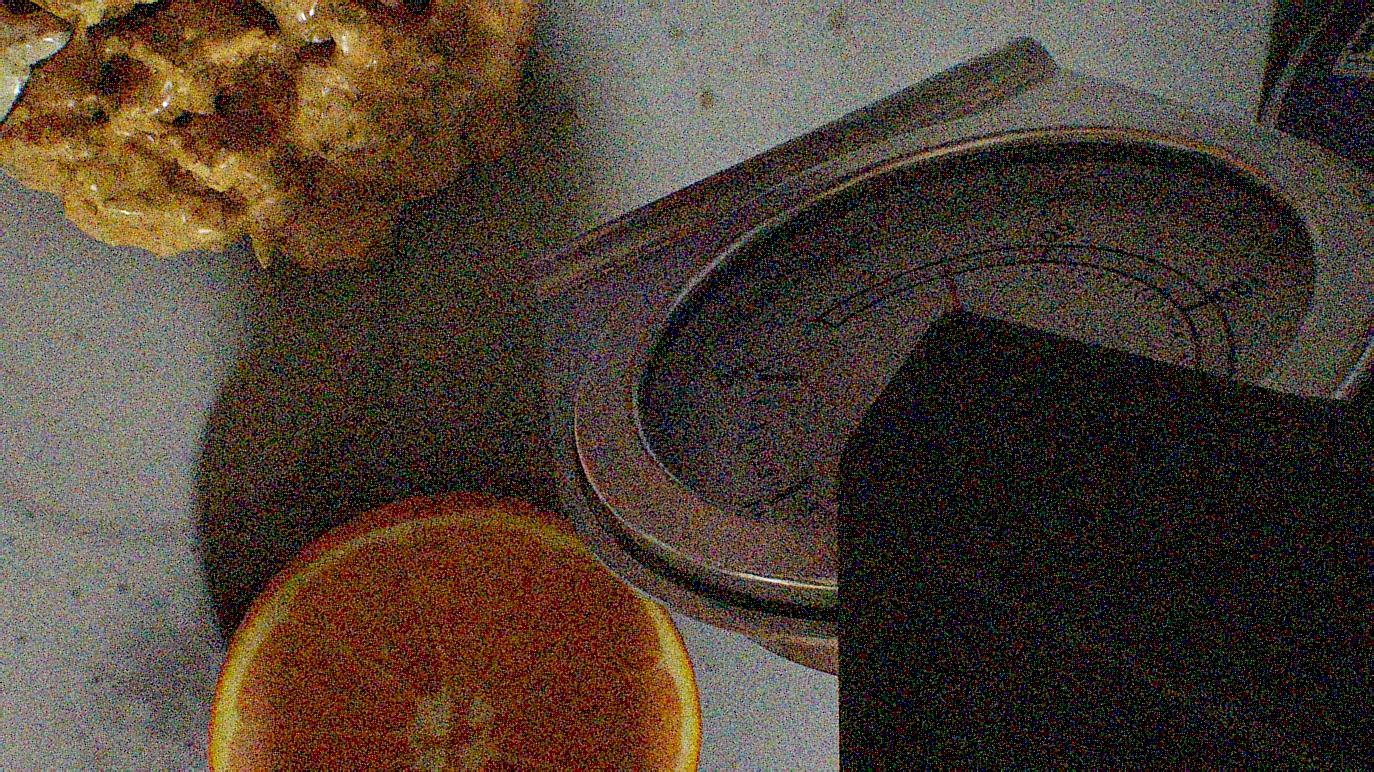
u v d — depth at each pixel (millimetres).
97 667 279
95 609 277
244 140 244
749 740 308
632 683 265
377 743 259
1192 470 88
